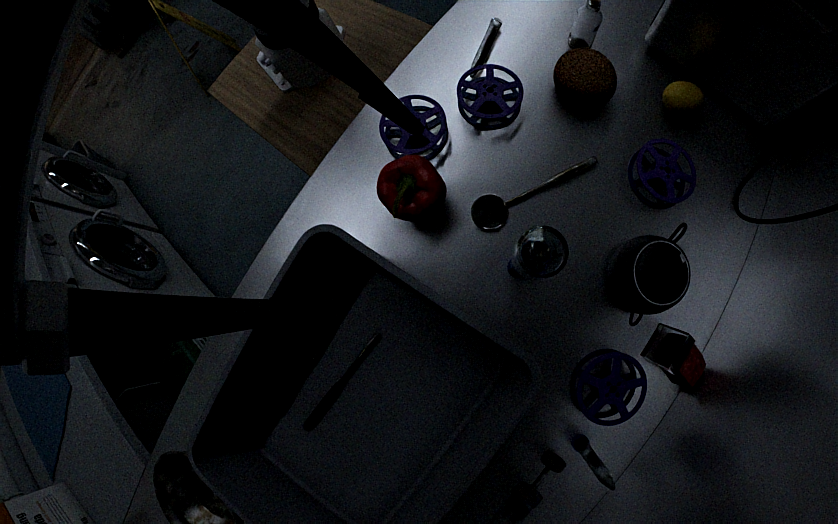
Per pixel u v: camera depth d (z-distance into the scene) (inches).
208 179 62.02
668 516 9.27
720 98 15.90
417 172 14.85
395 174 15.10
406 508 14.01
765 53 11.01
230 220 59.50
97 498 17.76
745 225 14.66
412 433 15.54
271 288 13.31
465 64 18.45
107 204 50.15
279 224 18.49
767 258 12.60
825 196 9.81
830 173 9.83
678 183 15.56
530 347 15.59
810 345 7.82
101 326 2.29
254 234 58.16
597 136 16.69
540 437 14.78
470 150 17.55
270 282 18.02
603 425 13.34
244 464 14.76
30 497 14.26
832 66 8.41
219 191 61.03
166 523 16.59
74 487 18.33
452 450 14.36
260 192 59.36
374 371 16.30
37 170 37.54
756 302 12.02
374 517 15.00
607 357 13.84
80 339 2.13
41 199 34.41
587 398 14.68
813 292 8.75
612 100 16.88
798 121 13.59
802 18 8.10
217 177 61.69
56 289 2.12
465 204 17.13
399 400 15.90
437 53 18.84
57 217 34.99
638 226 15.67
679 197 14.39
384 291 16.86
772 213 13.59
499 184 17.04
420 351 16.15
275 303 4.34
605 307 15.34
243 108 24.37
